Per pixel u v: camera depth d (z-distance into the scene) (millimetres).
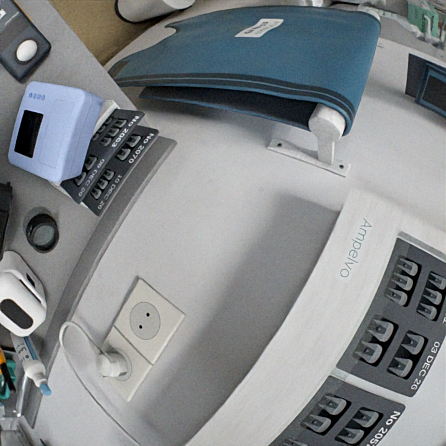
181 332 264
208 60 308
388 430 106
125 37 916
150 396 237
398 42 344
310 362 161
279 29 294
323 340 166
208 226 309
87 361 283
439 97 201
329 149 256
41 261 289
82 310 324
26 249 260
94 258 339
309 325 175
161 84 326
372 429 114
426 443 75
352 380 149
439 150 236
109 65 799
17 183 220
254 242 282
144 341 263
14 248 240
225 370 230
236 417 156
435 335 130
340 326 166
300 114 269
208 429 156
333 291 180
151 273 309
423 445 75
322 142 253
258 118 358
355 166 276
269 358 174
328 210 267
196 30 390
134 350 262
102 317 306
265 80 244
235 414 158
